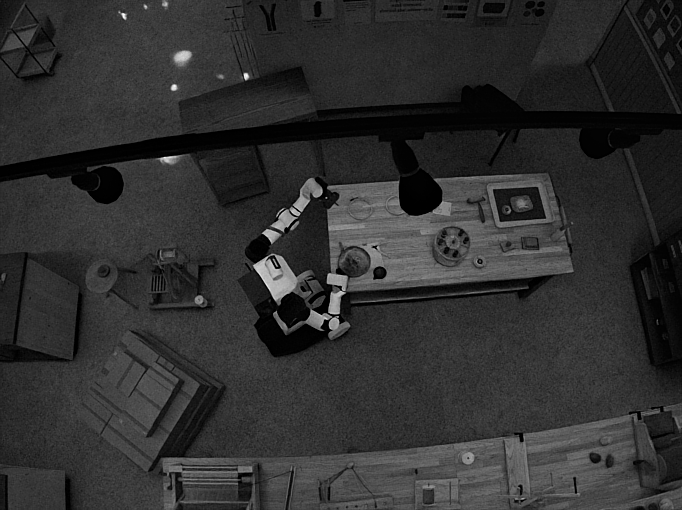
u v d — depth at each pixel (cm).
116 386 310.1
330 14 331.9
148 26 520.5
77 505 333.8
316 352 374.6
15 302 299.6
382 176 427.9
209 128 337.7
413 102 443.1
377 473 269.2
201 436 353.8
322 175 430.9
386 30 351.1
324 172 424.7
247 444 350.7
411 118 84.4
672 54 325.2
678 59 318.8
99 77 494.8
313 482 268.8
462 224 315.0
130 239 417.4
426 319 380.0
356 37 357.2
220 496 267.1
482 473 265.5
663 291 338.9
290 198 424.0
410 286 301.6
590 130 100.4
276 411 359.2
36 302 325.1
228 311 389.5
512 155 431.0
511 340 370.2
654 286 360.9
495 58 384.1
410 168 92.1
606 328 368.6
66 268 410.3
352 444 348.0
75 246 417.9
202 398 337.7
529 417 347.5
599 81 454.9
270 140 84.4
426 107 453.3
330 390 363.5
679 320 329.5
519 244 308.2
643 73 373.5
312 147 442.2
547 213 314.9
